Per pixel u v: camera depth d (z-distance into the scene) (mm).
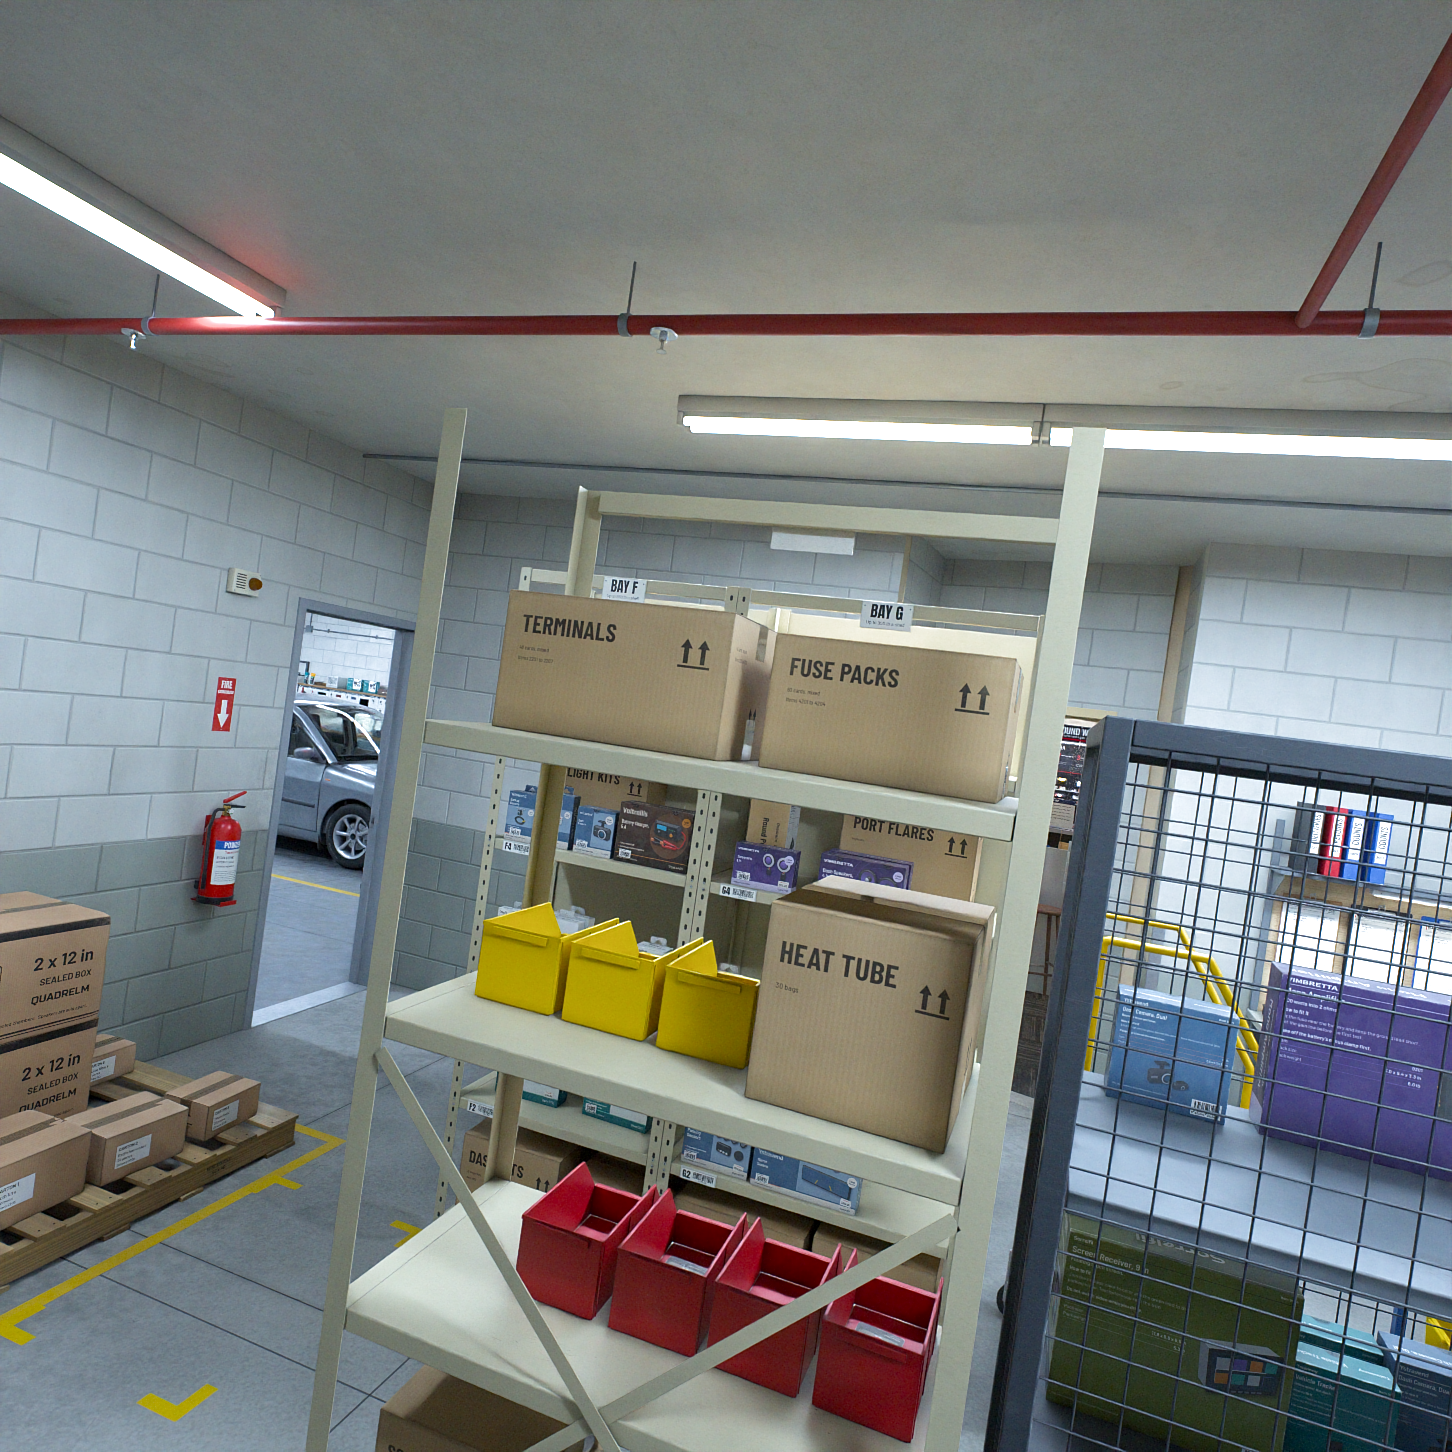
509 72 1733
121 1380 2439
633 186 2058
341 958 6148
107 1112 3221
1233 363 2512
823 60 1588
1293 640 4285
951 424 3132
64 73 1933
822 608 2816
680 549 5266
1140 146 1693
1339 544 4143
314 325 2710
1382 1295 1020
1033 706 1124
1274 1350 1291
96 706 3822
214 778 4411
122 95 1983
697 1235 1690
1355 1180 1274
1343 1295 3701
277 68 1817
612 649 1445
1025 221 1982
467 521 5720
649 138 1875
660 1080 1309
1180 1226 1085
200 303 3140
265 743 4668
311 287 2872
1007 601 5461
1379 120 1547
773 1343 1366
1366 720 4184
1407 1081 1332
